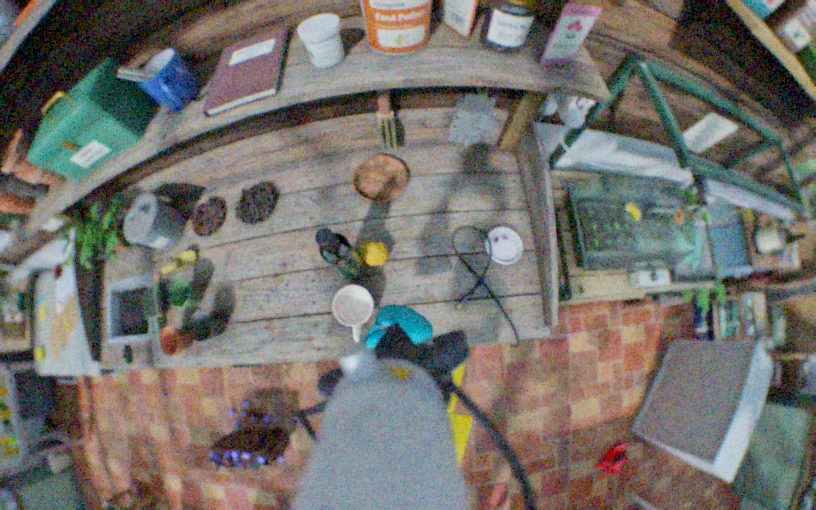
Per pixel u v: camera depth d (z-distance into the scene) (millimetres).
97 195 592
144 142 318
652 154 754
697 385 1234
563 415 1621
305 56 322
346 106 598
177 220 716
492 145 766
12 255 571
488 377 1632
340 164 764
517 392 1628
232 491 1601
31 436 1293
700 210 786
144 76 233
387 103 535
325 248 478
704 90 342
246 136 626
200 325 706
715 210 1060
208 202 740
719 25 166
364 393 139
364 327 745
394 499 77
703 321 1634
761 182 670
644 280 804
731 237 983
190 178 688
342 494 78
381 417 118
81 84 178
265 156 696
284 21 316
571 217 843
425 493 82
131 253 758
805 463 714
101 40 165
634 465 1601
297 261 752
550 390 1629
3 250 486
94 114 206
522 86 331
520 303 747
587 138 735
